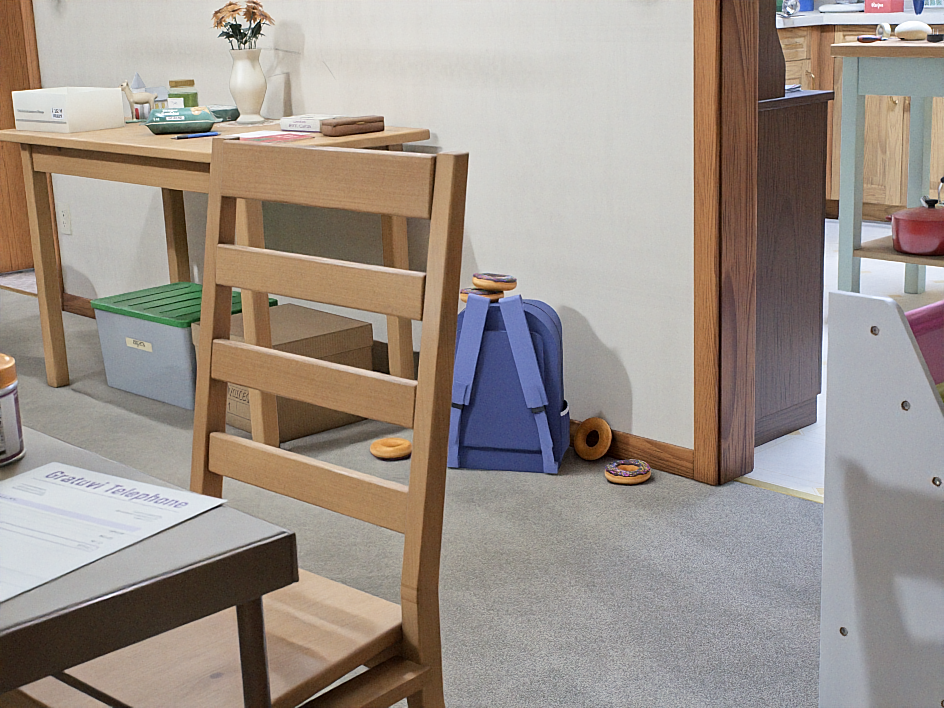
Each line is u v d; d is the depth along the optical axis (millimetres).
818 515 3078
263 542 1128
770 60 3329
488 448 3436
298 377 1672
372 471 3471
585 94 3338
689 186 3176
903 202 6314
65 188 5203
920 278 5080
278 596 1665
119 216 4968
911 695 1795
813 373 3658
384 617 1599
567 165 3424
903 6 6338
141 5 4605
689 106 3132
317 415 3774
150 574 1069
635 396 3416
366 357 3847
